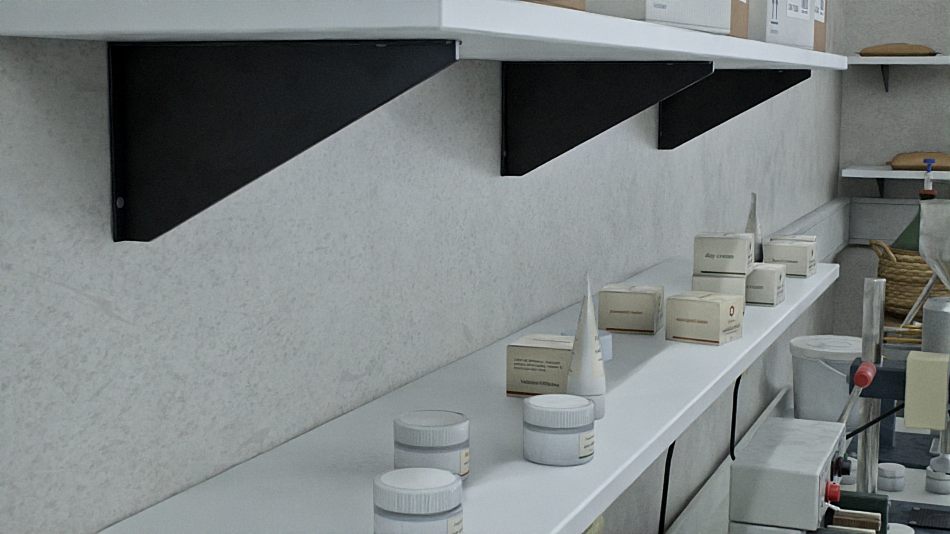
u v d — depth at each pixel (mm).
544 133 1577
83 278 893
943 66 4367
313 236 1181
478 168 1530
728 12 1330
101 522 924
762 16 1707
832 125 4312
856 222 4474
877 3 4417
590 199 1933
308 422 1189
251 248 1086
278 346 1134
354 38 824
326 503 979
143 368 960
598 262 1986
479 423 1213
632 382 1383
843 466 2160
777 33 1756
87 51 885
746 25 1625
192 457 1023
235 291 1067
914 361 2462
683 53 1200
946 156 4198
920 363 2459
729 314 1595
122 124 915
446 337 1469
